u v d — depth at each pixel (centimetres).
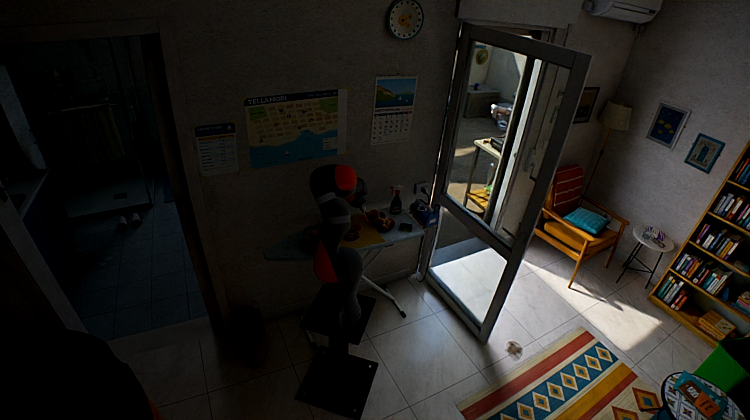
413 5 195.0
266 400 218.2
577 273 342.4
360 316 192.7
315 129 210.5
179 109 168.3
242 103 183.0
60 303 196.9
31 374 102.0
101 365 113.9
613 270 348.5
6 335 180.4
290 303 276.9
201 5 150.1
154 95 167.1
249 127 191.4
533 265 349.6
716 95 257.8
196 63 162.2
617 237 333.1
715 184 270.4
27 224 228.8
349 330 185.3
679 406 182.4
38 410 91.1
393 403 224.1
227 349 247.1
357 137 226.9
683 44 271.2
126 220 356.5
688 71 272.6
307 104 200.1
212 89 172.1
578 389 235.0
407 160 255.7
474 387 236.5
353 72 202.6
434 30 211.2
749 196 248.4
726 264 249.8
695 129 277.0
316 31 180.9
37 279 176.5
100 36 136.2
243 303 254.7
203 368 231.8
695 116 275.0
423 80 226.8
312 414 213.5
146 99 401.4
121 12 136.4
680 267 288.1
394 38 202.6
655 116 305.3
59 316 191.8
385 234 237.4
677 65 279.3
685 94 278.6
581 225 326.4
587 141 355.8
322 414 214.2
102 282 284.7
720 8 242.3
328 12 178.3
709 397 186.5
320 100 202.4
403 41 206.2
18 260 163.6
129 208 372.0
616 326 285.7
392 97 222.4
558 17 245.9
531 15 233.9
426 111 240.8
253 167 204.7
